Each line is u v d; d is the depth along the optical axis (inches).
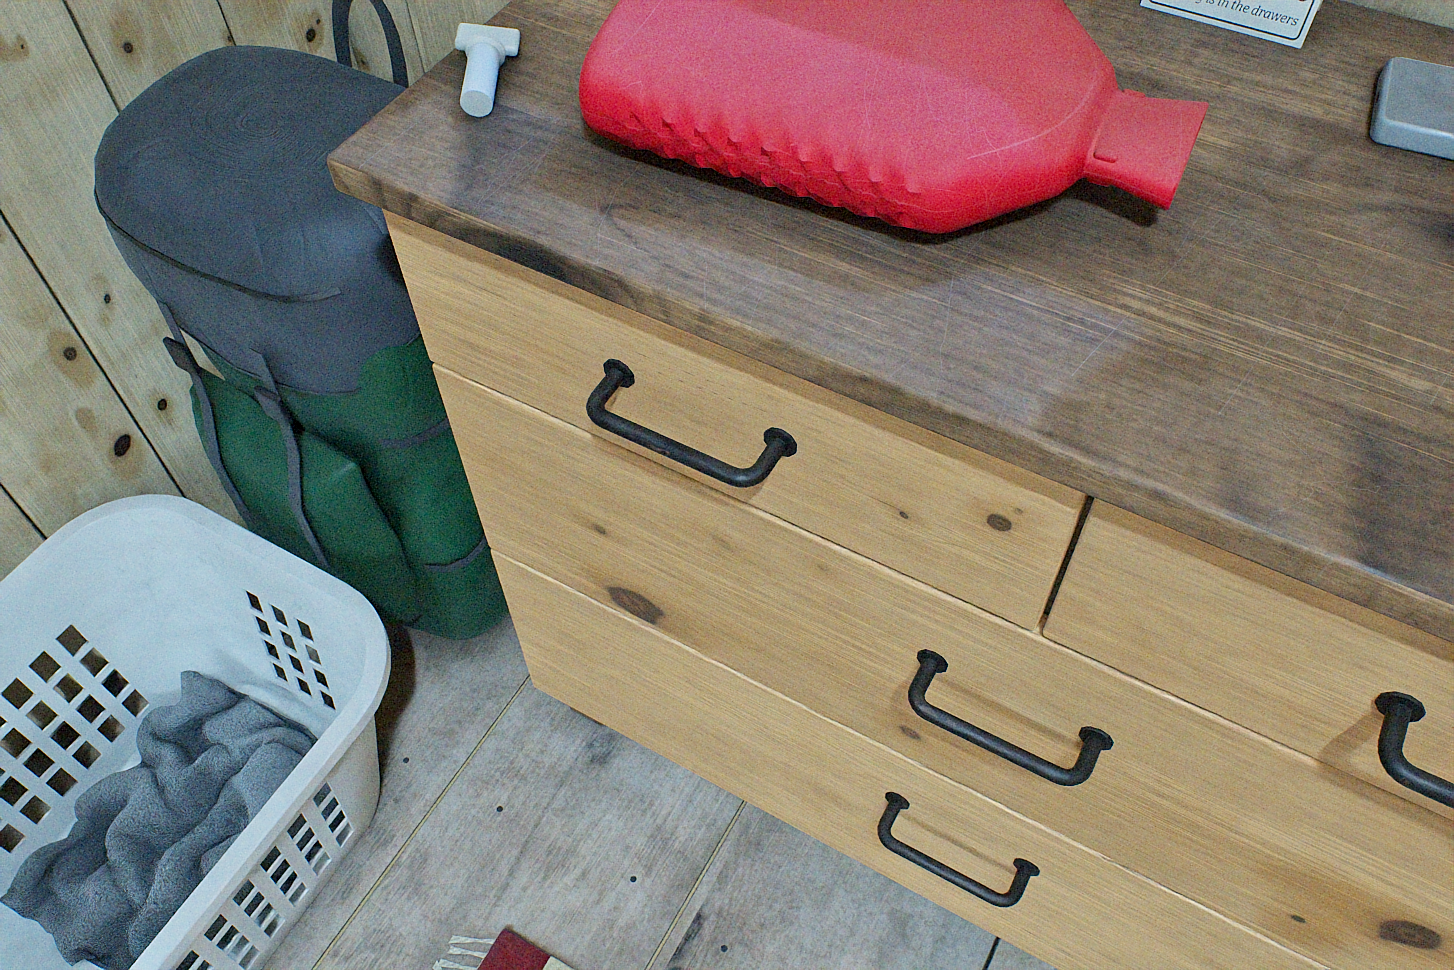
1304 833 27.64
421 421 42.16
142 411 49.29
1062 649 27.38
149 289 40.64
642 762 50.79
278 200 36.06
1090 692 27.98
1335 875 28.24
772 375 25.47
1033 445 21.81
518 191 26.13
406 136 27.37
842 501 27.54
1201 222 25.04
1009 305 23.71
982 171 23.07
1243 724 25.83
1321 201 25.35
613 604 38.43
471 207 25.84
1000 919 40.85
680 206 25.71
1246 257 24.38
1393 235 24.67
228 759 49.19
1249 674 24.50
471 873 48.11
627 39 25.15
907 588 28.79
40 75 39.66
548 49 29.30
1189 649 24.92
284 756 48.23
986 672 29.71
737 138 24.17
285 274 35.87
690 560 33.51
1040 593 26.18
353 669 46.58
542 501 35.65
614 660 41.87
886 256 24.63
